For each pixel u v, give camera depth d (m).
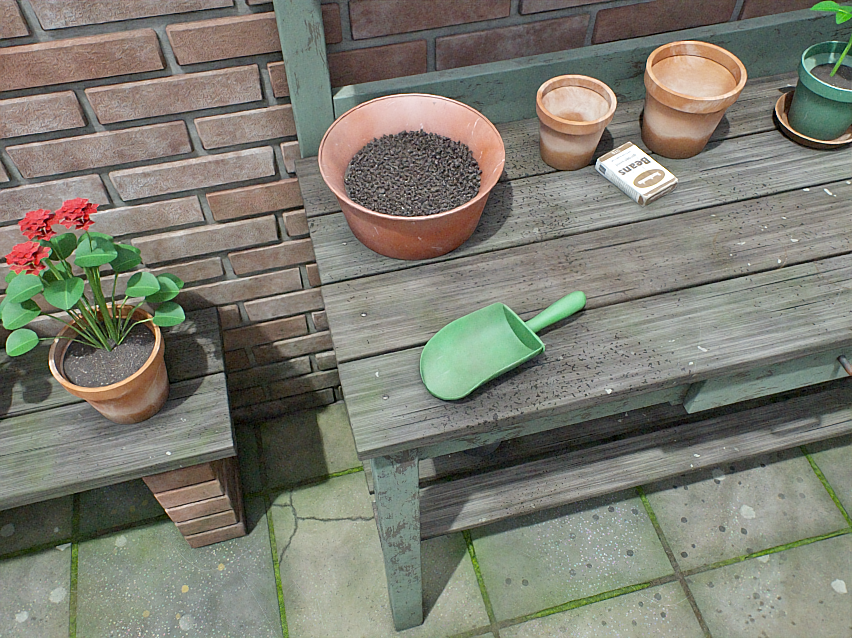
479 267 0.977
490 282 0.962
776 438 1.411
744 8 1.197
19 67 0.970
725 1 1.176
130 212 1.198
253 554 1.585
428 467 1.375
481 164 0.995
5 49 0.952
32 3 0.917
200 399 1.276
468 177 0.975
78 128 1.066
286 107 1.118
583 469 1.372
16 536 1.611
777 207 1.041
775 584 1.550
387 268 0.977
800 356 0.919
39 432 1.240
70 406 1.268
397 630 1.482
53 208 1.154
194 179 1.175
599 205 1.045
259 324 1.499
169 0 0.954
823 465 1.707
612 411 1.008
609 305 0.950
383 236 0.941
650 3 1.146
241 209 1.247
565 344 0.905
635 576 1.557
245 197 1.229
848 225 1.020
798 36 1.176
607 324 0.923
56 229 1.188
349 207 0.926
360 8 1.026
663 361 0.890
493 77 1.084
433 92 1.078
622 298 0.947
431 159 0.995
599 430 1.420
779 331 0.916
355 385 0.871
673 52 1.075
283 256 1.362
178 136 1.110
